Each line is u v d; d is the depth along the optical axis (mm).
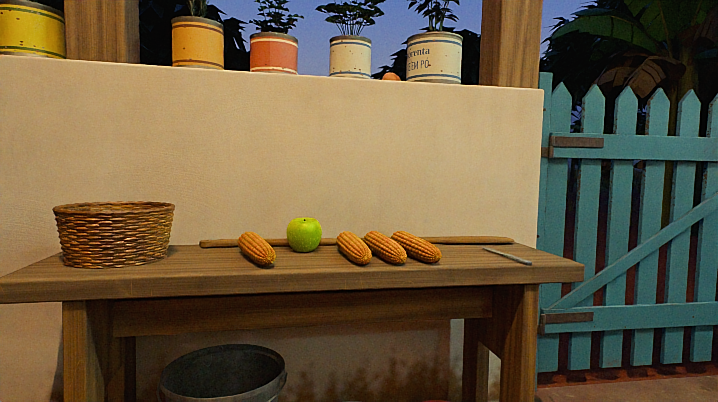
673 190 1350
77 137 974
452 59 1151
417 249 887
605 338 1335
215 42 1063
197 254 912
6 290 697
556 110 1246
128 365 955
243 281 767
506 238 1120
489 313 1013
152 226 813
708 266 1388
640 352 1363
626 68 5221
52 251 982
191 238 1037
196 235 1038
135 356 1003
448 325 1183
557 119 1249
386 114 1106
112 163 992
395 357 1160
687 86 4781
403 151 1122
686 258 1370
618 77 5151
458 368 1198
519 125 1180
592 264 1307
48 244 979
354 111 1090
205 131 1025
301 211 1083
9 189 957
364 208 1113
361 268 818
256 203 1060
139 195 1008
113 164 992
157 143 1007
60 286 712
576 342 1316
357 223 1113
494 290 1007
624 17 5577
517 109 1175
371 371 1150
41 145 962
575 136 1248
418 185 1137
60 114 965
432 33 1137
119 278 728
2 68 938
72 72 963
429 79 1147
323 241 1028
